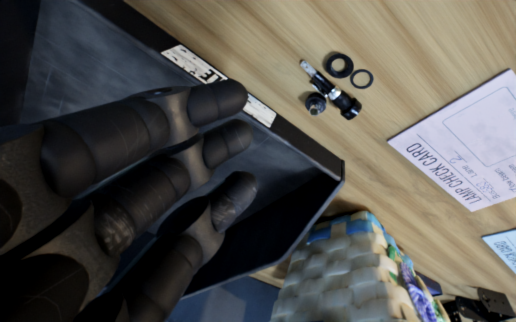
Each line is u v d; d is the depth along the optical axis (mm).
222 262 213
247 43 131
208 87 59
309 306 158
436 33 120
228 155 69
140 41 112
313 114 139
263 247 179
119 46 133
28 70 149
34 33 133
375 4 114
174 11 123
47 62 144
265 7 118
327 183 173
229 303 316
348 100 135
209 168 64
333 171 162
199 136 65
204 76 128
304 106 154
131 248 261
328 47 128
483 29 117
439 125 152
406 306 147
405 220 228
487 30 117
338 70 136
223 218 62
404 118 154
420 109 148
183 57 126
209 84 60
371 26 120
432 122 151
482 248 250
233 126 72
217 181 206
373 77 137
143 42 113
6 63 133
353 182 199
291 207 188
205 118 56
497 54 124
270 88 148
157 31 124
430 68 131
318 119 160
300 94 149
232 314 311
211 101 57
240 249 204
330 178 175
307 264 189
